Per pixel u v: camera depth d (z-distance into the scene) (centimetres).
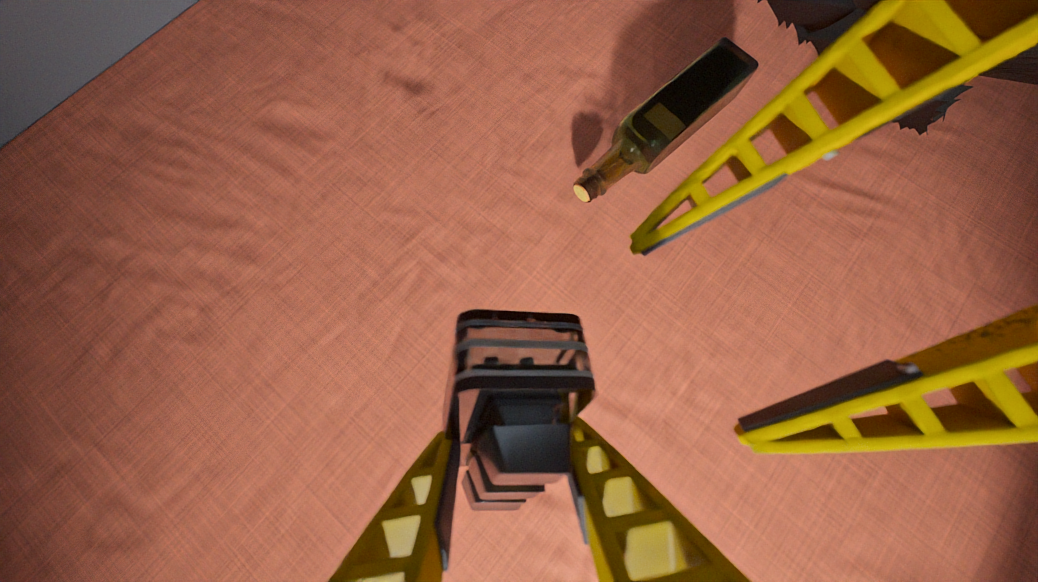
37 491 29.5
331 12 41.6
